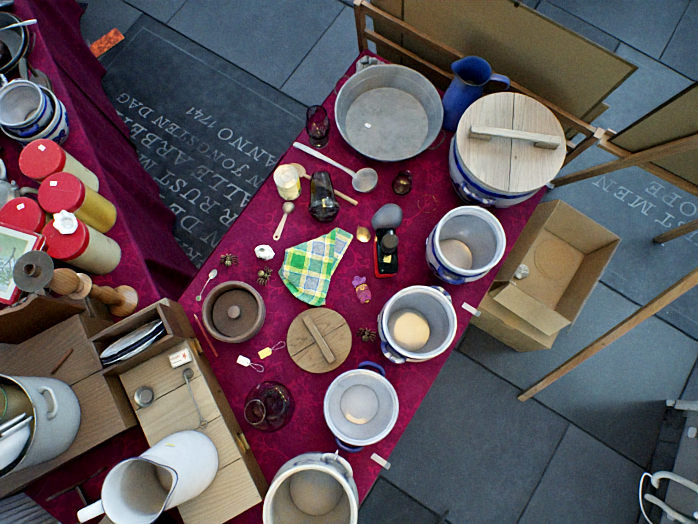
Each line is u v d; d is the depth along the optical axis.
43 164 1.257
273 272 1.408
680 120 1.342
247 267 1.411
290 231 1.437
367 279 1.403
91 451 1.290
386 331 1.139
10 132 1.384
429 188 1.470
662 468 1.920
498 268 1.413
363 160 1.491
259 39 2.473
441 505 1.959
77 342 1.160
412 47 1.683
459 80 1.299
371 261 1.416
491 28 1.315
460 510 1.954
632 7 2.534
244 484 1.151
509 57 1.393
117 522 0.851
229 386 1.332
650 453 2.006
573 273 1.857
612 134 1.670
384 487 1.975
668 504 1.789
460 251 1.414
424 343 1.352
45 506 1.256
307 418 1.312
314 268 1.385
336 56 2.450
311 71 2.429
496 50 1.399
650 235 2.231
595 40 2.481
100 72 2.312
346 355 1.332
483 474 1.987
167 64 2.438
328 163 1.489
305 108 2.379
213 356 1.351
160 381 1.207
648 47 2.475
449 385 2.071
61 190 1.240
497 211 1.454
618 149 1.675
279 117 2.367
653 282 2.179
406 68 1.473
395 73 1.497
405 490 1.972
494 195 1.261
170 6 2.523
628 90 2.412
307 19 2.503
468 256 1.411
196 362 1.222
